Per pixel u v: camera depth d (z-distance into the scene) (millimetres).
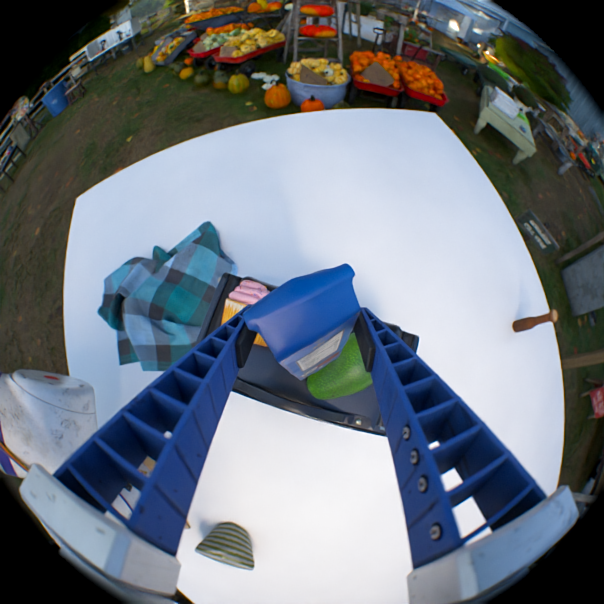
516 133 1400
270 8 2168
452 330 464
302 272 479
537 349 460
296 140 570
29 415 129
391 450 51
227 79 1666
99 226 493
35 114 2859
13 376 136
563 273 1422
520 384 436
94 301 445
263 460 390
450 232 522
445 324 466
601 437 969
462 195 557
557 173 1949
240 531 330
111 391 400
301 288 81
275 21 2804
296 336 80
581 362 913
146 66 1921
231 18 1765
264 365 269
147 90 1881
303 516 361
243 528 345
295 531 349
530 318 411
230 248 486
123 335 430
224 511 354
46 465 119
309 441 403
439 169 576
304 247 492
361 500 373
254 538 339
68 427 175
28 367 1042
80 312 436
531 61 1758
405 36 1531
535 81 2242
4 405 95
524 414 416
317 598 275
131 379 411
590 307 1109
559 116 1472
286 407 235
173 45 1818
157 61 1988
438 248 508
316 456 396
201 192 519
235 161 545
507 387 435
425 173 566
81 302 442
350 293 83
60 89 1588
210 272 470
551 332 474
